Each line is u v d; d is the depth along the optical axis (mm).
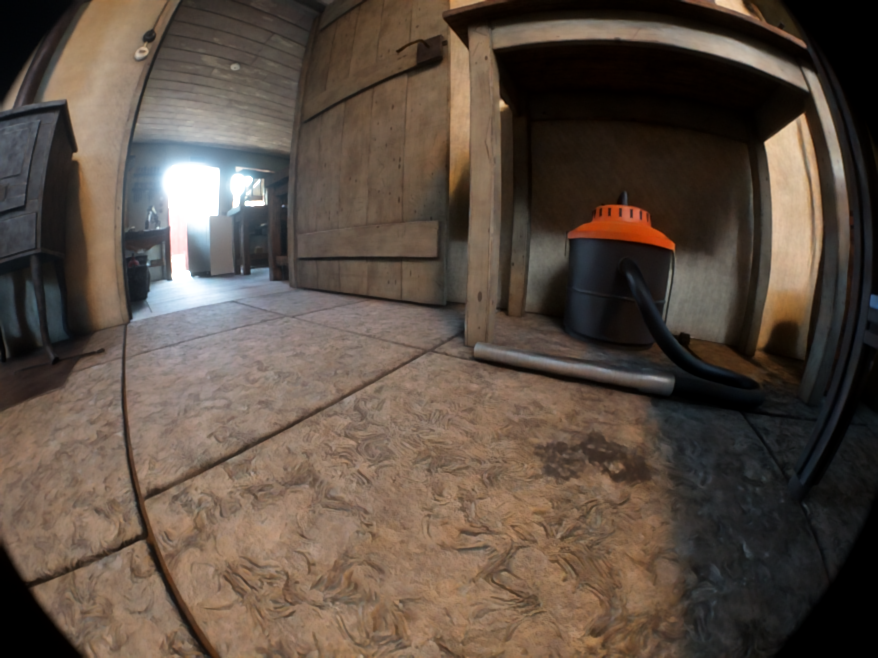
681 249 632
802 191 266
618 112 561
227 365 433
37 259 187
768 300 462
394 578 130
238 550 125
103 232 524
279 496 187
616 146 662
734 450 184
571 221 813
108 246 558
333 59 991
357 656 73
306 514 174
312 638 79
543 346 594
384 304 1038
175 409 273
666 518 142
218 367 421
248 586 101
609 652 57
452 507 194
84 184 388
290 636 76
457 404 358
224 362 445
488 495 206
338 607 104
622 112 554
